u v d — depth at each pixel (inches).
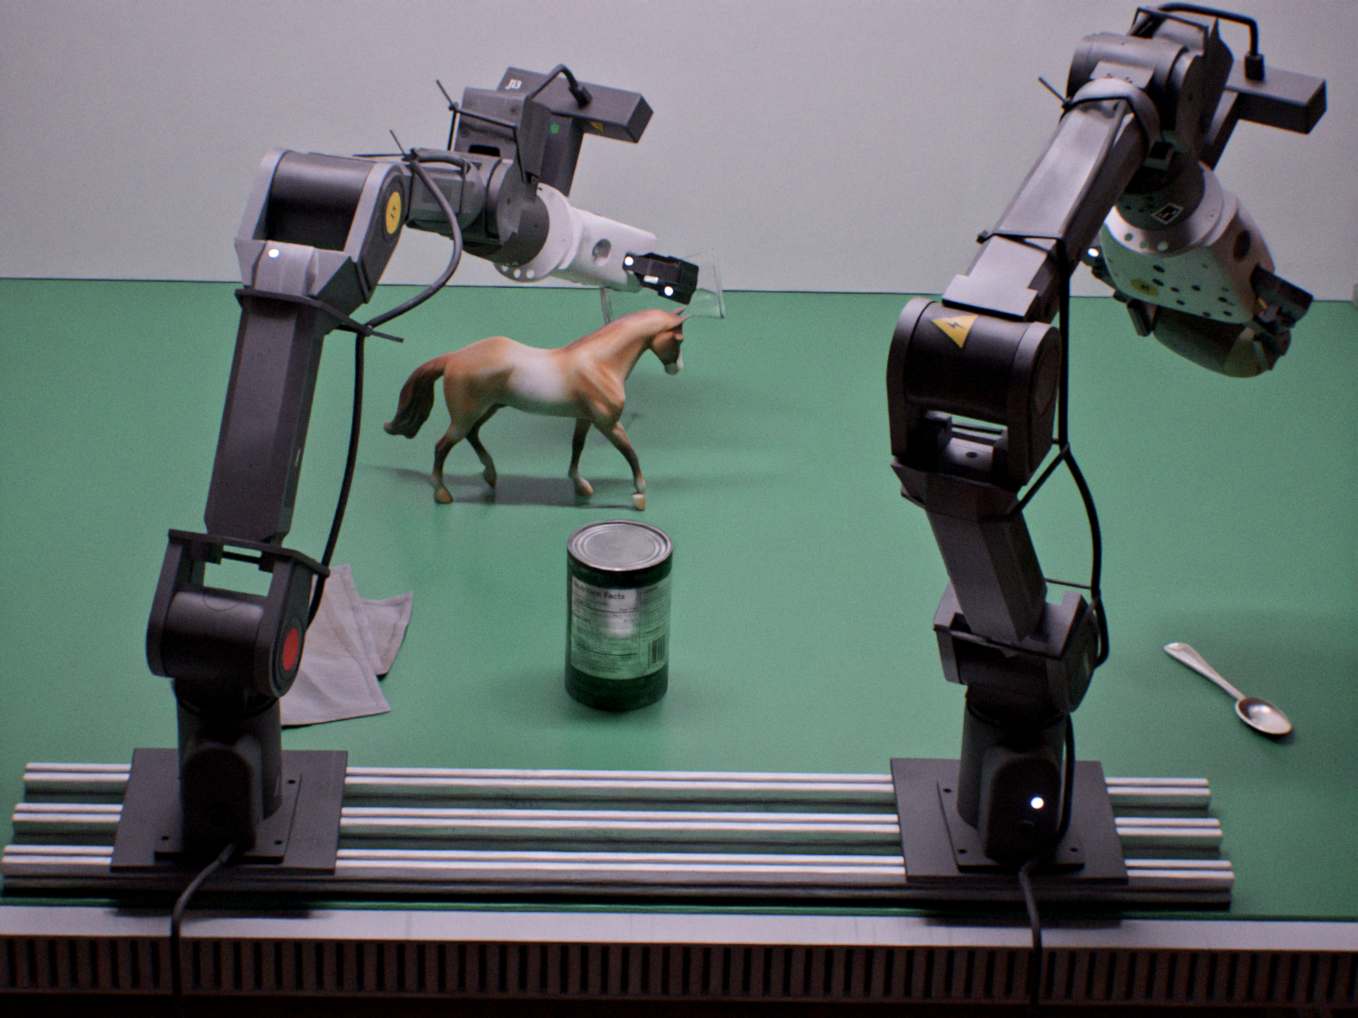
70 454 107.53
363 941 85.96
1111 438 110.40
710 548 103.43
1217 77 87.93
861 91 116.05
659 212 117.93
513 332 115.98
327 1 114.26
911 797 89.99
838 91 116.04
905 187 117.68
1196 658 98.28
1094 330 117.35
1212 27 87.09
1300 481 108.19
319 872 86.51
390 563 102.11
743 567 102.48
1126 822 89.68
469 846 89.01
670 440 109.45
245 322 86.41
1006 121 116.64
